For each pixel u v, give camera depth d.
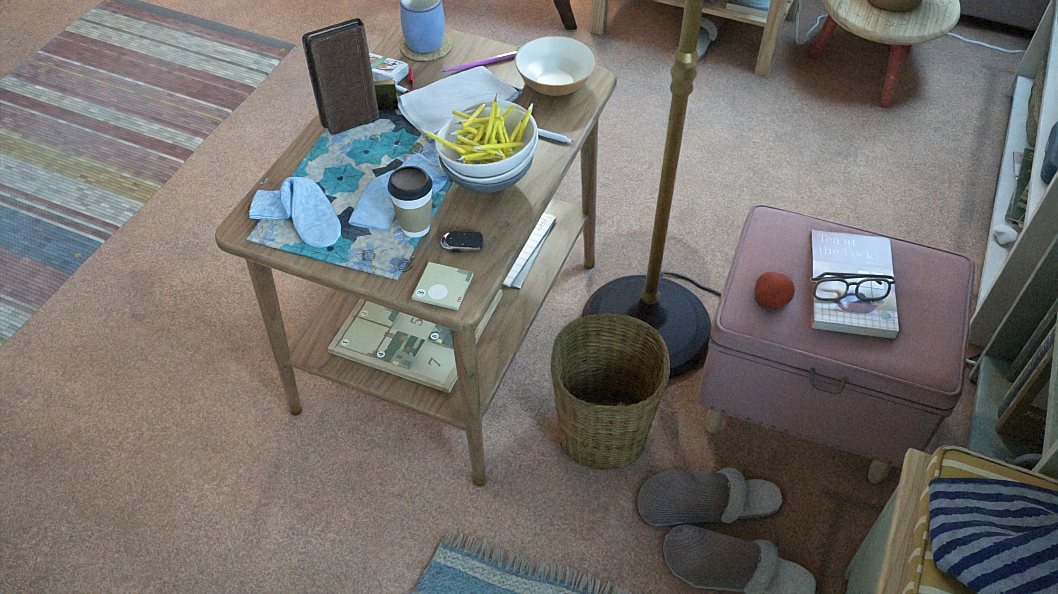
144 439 1.826
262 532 1.701
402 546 1.683
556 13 2.727
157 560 1.668
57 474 1.778
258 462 1.792
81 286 2.074
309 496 1.746
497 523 1.710
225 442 1.821
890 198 2.238
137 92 2.498
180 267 2.109
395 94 1.622
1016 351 1.798
